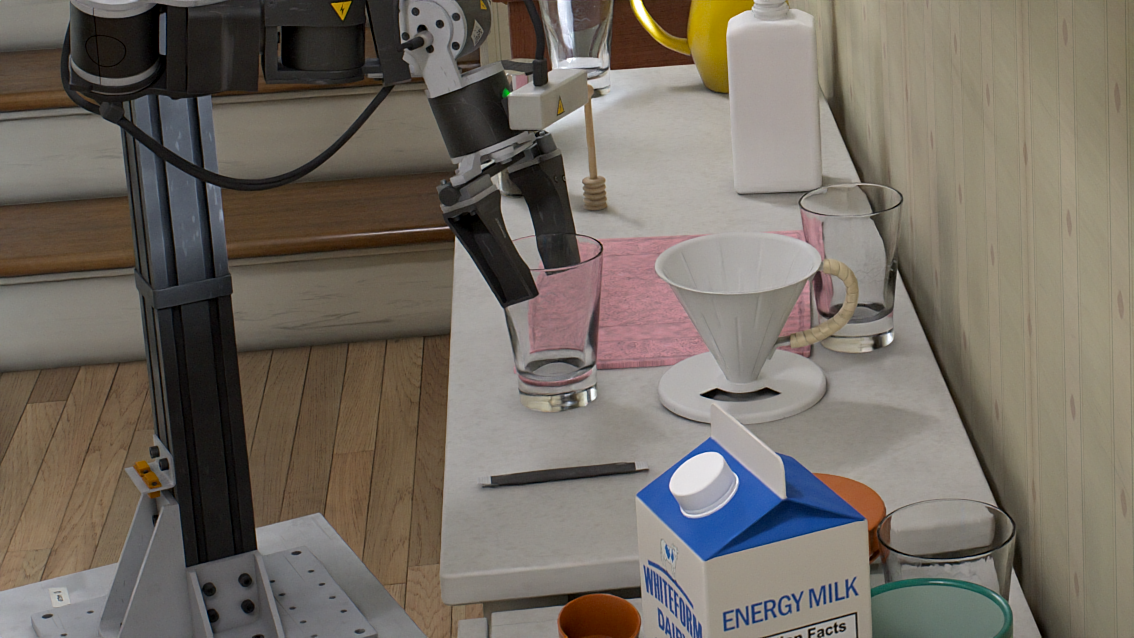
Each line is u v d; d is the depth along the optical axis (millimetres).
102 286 4144
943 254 2008
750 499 1218
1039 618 1694
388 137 4414
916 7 2061
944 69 1937
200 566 2235
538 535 1700
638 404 1899
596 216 2299
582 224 2280
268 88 4333
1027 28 1590
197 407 2211
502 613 1642
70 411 3992
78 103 1841
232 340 2214
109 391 4069
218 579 2244
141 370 4143
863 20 2412
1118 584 1435
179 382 2208
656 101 2631
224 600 2250
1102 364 1436
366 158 4417
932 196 2045
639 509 1261
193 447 2226
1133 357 1356
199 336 2199
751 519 1205
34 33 4530
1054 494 1609
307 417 3943
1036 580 1695
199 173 1852
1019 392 1710
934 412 1870
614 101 2635
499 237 1823
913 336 2009
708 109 2599
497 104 1861
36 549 3545
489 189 1834
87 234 4185
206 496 2230
